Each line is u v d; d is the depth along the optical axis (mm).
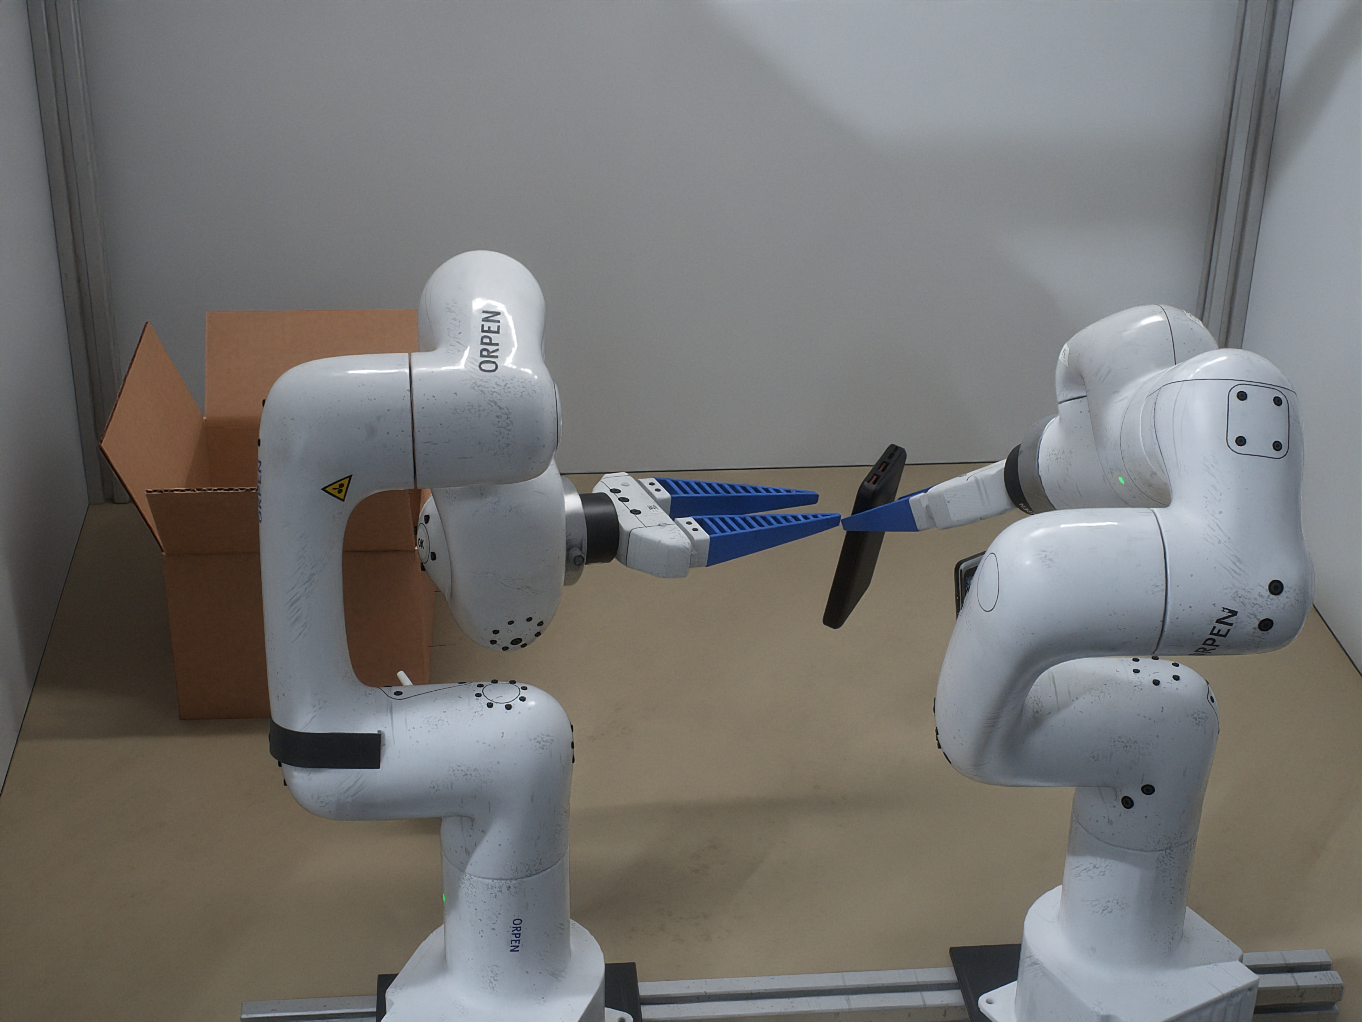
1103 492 1393
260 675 1856
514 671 1949
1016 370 2283
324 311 2055
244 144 2092
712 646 1992
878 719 1892
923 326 2249
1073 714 1327
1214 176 2200
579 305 2202
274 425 1255
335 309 2179
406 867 1697
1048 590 1150
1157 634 1159
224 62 2053
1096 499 1402
